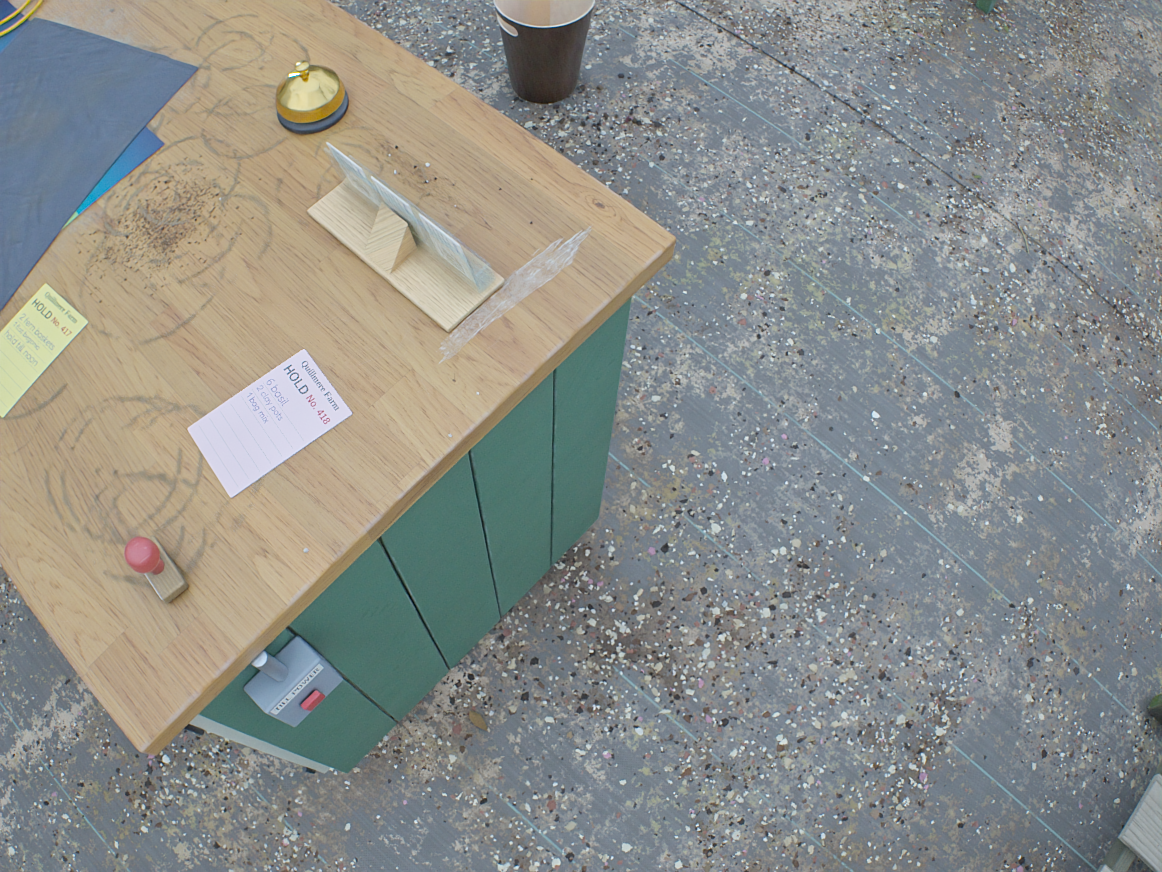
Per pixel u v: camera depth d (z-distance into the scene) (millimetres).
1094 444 1898
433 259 969
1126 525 1823
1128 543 1807
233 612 828
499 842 1579
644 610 1750
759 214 2111
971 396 1938
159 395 913
